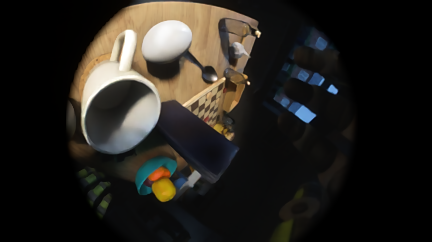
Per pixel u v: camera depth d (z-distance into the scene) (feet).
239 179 7.126
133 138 0.347
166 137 0.550
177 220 8.360
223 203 6.053
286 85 0.173
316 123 4.033
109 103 0.369
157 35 0.284
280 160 7.860
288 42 3.081
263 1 2.322
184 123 0.651
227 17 0.622
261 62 4.257
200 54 0.742
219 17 0.574
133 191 5.259
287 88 0.171
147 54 0.326
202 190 6.431
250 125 7.972
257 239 3.323
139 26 0.285
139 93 0.397
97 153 0.427
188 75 0.803
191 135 0.596
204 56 0.793
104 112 0.342
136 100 0.413
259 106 6.271
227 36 0.812
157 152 1.083
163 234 6.824
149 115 0.377
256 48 3.938
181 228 7.705
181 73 0.729
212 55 0.859
